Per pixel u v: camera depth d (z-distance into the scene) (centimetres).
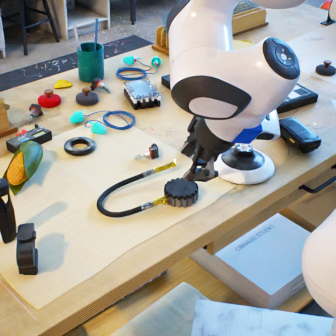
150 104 151.3
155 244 106.3
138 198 118.1
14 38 431.6
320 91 162.8
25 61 396.1
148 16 480.9
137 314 176.9
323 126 145.7
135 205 116.1
